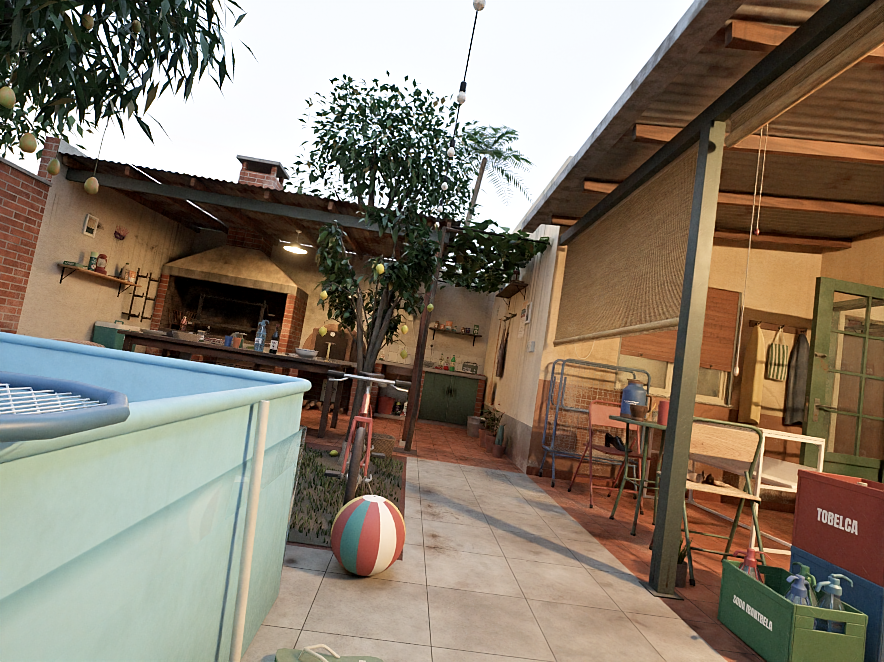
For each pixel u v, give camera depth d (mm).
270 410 1224
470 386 7316
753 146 2703
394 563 1972
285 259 7852
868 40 1494
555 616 1729
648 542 2836
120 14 3525
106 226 5641
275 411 1272
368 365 3655
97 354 1650
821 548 1853
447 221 5028
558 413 4465
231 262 7125
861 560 1692
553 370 4382
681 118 2600
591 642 1586
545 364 4491
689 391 2150
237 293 7628
